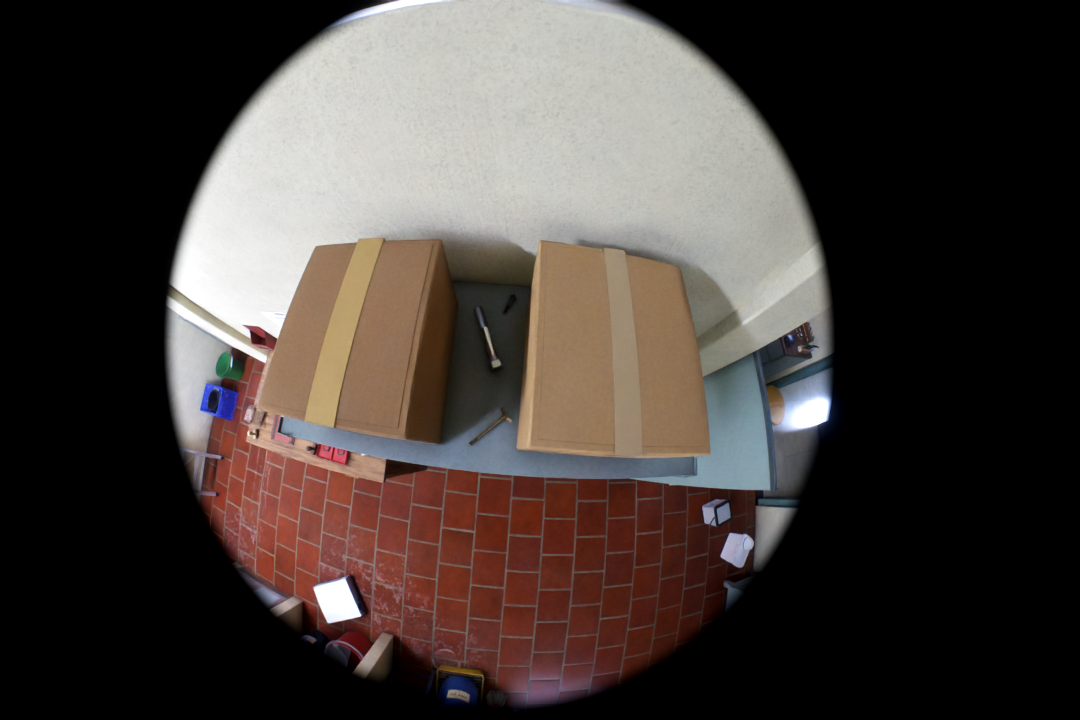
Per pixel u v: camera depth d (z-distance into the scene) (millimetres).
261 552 1552
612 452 270
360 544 1685
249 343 1148
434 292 361
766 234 331
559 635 1446
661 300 341
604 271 356
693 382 297
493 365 476
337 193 371
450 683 1181
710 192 302
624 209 367
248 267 556
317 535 1679
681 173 290
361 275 353
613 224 397
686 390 294
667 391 294
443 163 329
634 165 298
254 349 1188
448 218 422
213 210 359
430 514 1800
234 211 374
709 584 1492
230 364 1965
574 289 345
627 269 358
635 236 412
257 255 511
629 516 1780
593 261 363
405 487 1867
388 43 185
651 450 270
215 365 2032
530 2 153
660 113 228
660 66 182
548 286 346
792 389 2106
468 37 186
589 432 278
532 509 1821
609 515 1789
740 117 194
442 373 439
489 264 526
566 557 1683
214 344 2013
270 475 1826
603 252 372
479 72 220
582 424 281
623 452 268
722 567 1534
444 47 195
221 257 507
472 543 1728
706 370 847
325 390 291
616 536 1726
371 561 1641
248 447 1898
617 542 1709
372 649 1193
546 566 1662
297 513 1730
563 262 361
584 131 270
